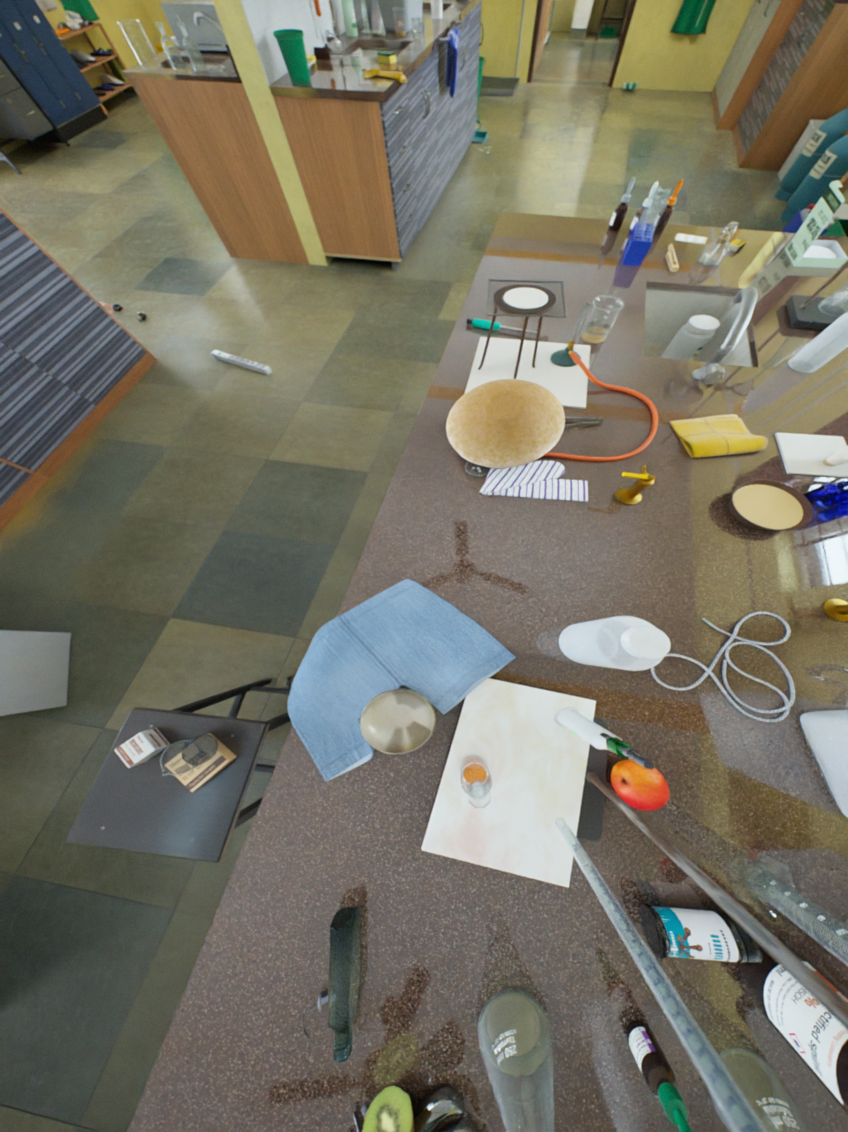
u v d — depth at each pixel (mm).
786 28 3048
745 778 494
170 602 1510
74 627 1465
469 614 594
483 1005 402
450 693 527
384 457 1841
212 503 1723
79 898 1103
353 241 2412
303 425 1937
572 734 493
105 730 1302
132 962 1042
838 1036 320
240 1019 397
